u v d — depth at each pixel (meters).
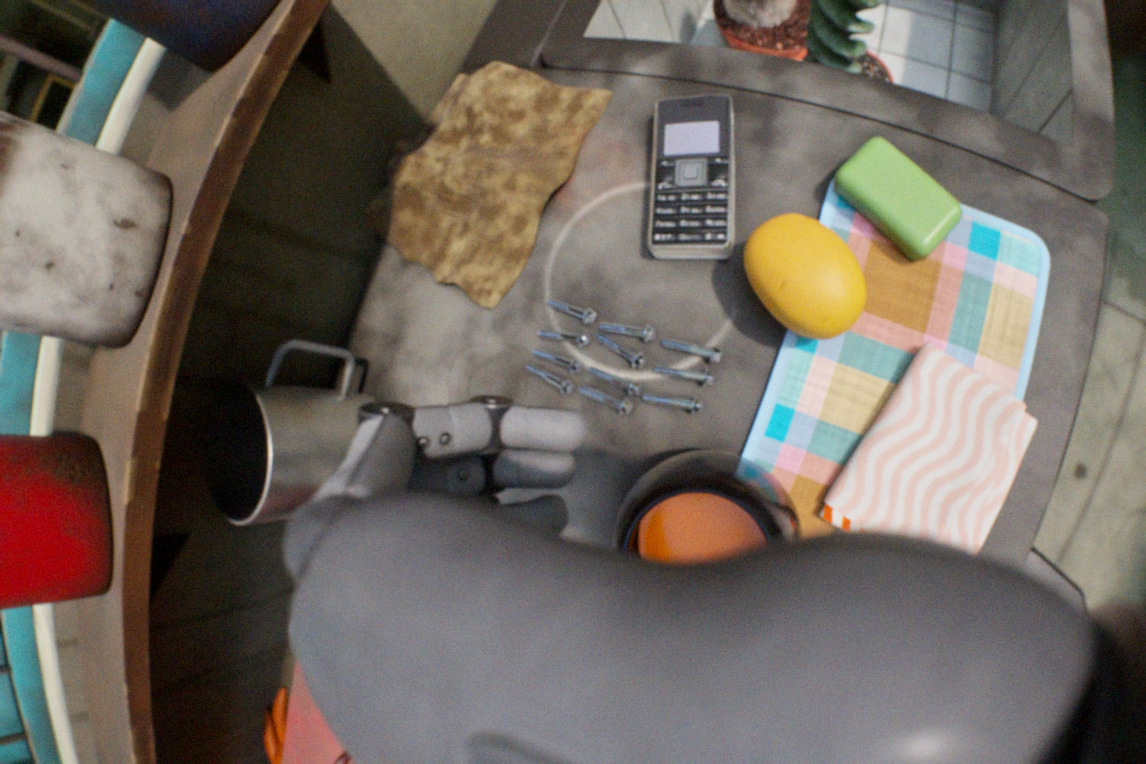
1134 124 0.664
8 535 0.132
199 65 0.186
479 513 0.054
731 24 0.480
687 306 0.315
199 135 0.184
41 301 0.133
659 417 0.316
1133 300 0.686
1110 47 0.535
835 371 0.271
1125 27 0.462
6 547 0.130
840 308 0.227
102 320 0.165
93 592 0.183
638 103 0.342
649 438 0.317
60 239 0.130
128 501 0.184
